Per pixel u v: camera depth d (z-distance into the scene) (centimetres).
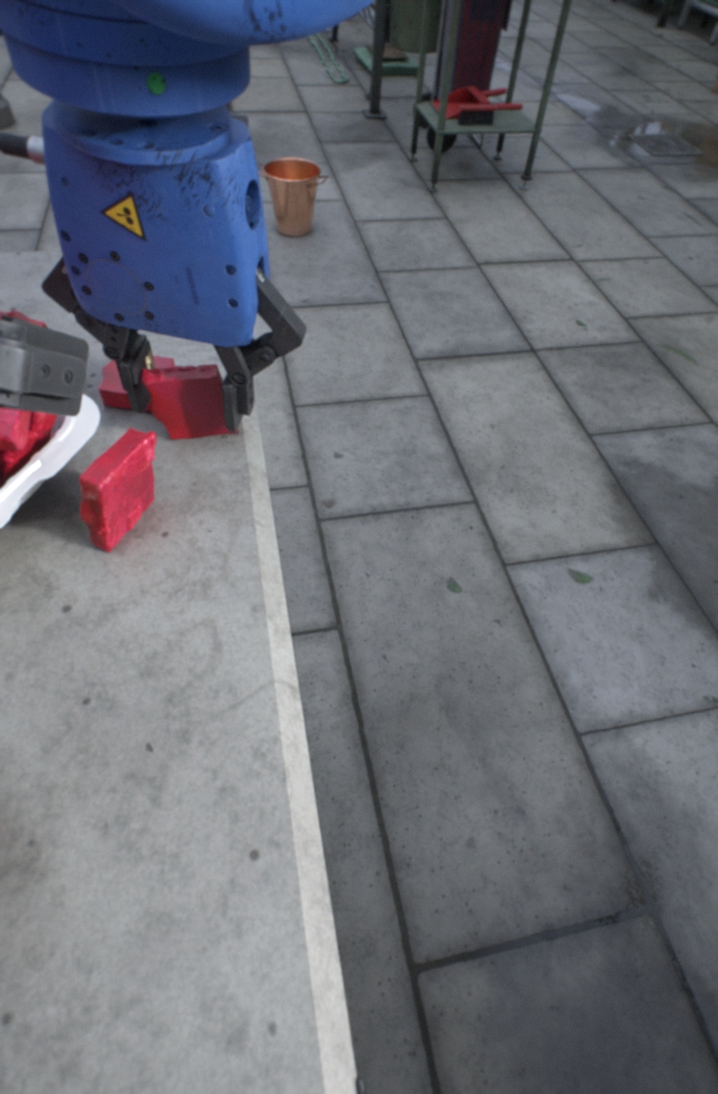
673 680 121.7
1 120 284.4
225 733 28.2
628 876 98.5
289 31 10.8
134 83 21.2
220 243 27.9
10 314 40.2
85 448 39.7
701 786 108.5
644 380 187.0
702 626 130.4
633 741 113.1
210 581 33.6
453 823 102.1
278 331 33.3
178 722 28.4
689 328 208.0
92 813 25.7
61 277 32.6
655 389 184.3
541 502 151.2
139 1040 21.2
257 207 29.3
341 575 133.4
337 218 246.8
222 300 30.3
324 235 236.5
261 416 165.8
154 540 35.2
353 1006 85.9
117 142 24.3
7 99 289.1
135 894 23.9
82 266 30.0
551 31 485.4
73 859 24.6
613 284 224.8
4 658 30.0
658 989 89.2
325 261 223.3
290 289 209.3
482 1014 86.1
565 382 184.0
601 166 301.2
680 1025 86.6
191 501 37.3
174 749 27.6
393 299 209.0
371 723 112.4
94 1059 20.8
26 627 31.1
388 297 209.6
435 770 107.6
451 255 232.0
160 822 25.7
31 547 34.4
